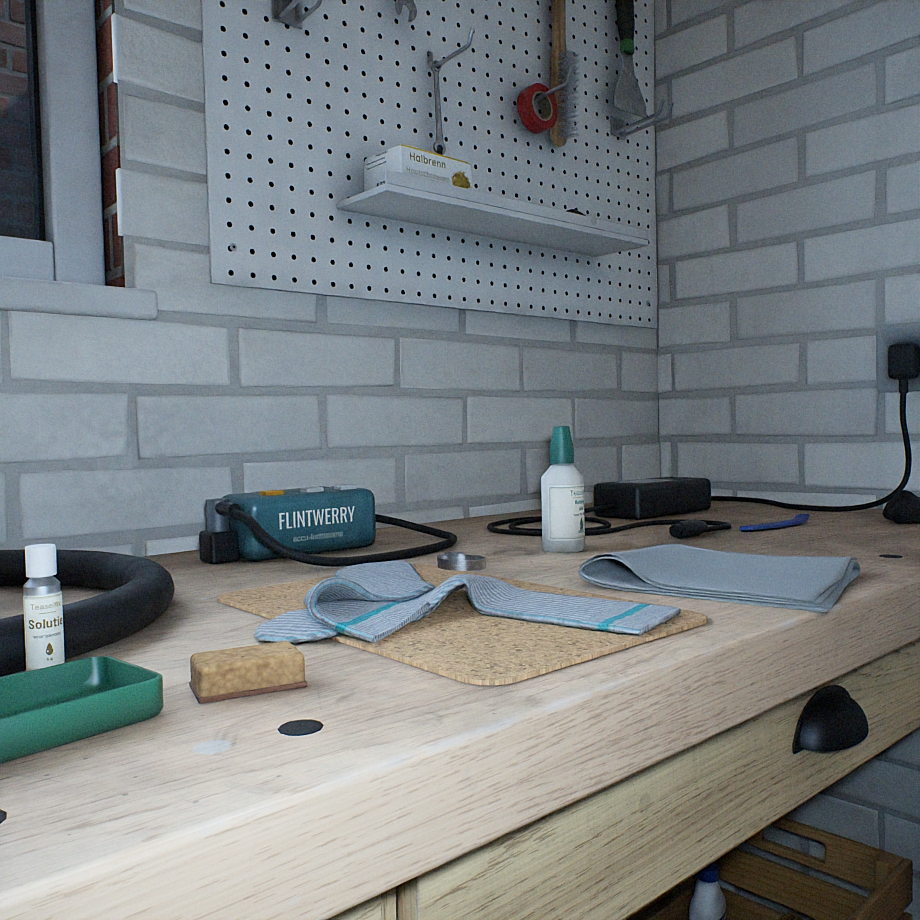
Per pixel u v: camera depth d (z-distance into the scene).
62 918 0.235
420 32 1.045
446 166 0.967
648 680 0.416
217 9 0.868
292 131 0.928
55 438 0.794
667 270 1.401
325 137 0.956
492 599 0.554
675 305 1.394
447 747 0.330
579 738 0.382
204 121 0.886
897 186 1.122
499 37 1.135
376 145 1.003
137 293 0.831
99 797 0.285
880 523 0.975
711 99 1.325
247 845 0.272
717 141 1.319
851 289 1.172
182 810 0.274
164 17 0.857
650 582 0.605
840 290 1.184
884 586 0.612
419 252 1.049
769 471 1.278
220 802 0.279
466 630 0.495
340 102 0.969
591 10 1.260
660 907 1.179
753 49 1.270
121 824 0.265
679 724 0.434
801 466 1.241
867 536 0.871
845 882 1.215
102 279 0.871
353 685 0.403
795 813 1.268
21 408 0.773
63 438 0.798
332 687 0.401
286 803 0.282
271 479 0.944
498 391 1.181
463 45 1.092
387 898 0.398
